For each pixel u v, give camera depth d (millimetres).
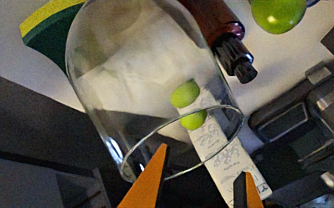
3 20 291
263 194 631
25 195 1831
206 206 4948
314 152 656
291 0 348
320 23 529
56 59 316
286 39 523
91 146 2365
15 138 1921
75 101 422
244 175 157
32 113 1809
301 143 862
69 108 1911
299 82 684
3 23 294
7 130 1834
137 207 125
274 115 690
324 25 539
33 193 1891
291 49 557
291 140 1022
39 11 294
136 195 129
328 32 553
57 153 2245
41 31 284
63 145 2198
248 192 149
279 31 370
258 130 704
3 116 1731
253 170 636
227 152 664
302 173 838
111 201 2509
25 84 362
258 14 368
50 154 2218
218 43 243
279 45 529
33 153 2122
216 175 651
